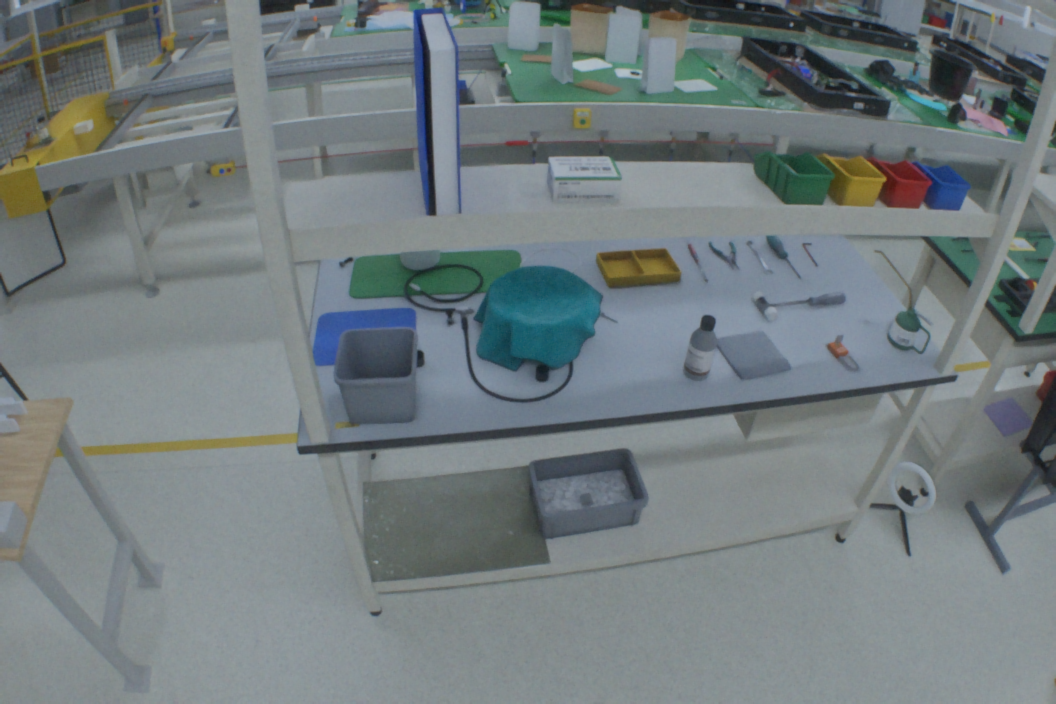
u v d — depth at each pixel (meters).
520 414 1.393
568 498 1.910
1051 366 2.595
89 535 1.905
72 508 1.975
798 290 1.785
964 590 1.914
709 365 1.466
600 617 1.877
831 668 1.737
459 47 3.366
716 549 2.066
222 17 7.602
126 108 3.047
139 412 2.353
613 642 1.816
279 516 2.067
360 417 1.330
